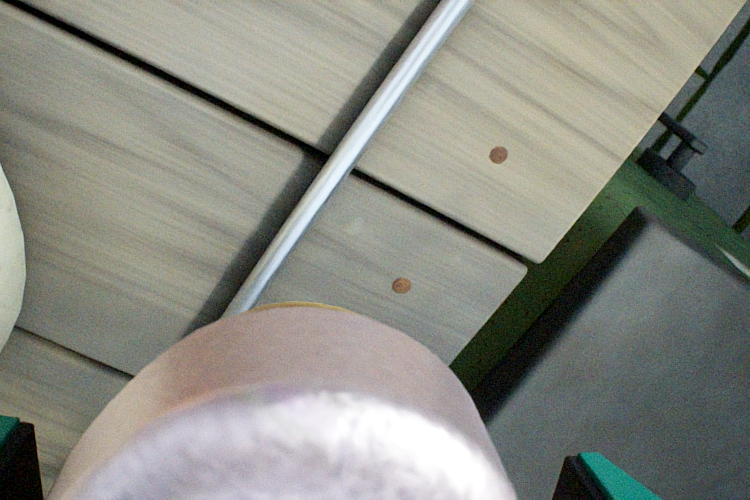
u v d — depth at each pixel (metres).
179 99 0.206
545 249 0.248
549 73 0.210
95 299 0.247
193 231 0.233
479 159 0.225
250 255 0.240
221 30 0.195
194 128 0.212
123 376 0.272
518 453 0.338
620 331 0.305
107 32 0.192
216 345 0.055
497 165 0.227
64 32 0.193
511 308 0.370
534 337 0.320
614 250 0.292
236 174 0.222
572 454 0.344
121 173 0.219
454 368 0.399
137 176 0.220
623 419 0.336
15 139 0.208
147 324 0.255
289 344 0.053
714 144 1.171
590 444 0.342
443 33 0.192
